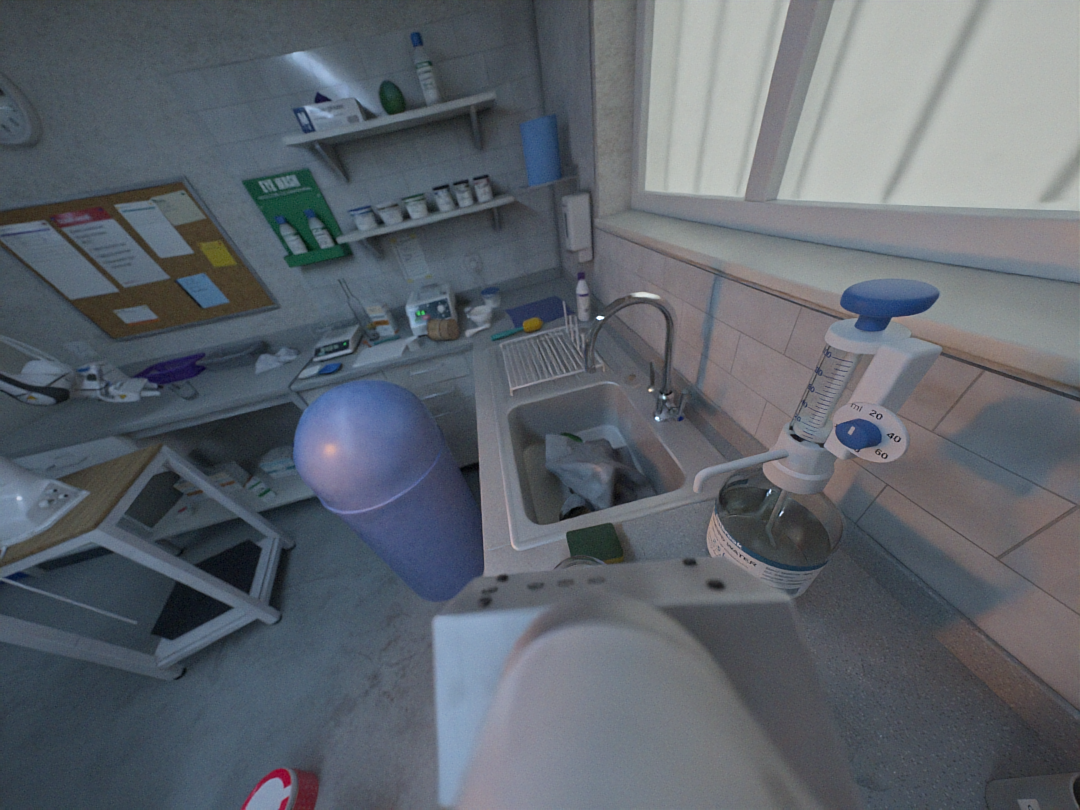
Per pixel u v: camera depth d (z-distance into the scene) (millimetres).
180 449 1712
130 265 1604
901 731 392
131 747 1326
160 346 1840
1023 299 353
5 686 1628
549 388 1060
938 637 440
